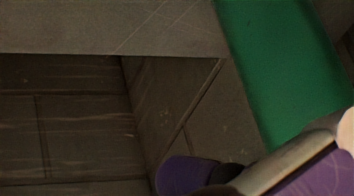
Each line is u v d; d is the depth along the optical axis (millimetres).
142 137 1163
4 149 1057
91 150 1123
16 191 1017
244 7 433
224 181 143
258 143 772
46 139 1101
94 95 1202
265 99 401
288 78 393
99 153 1125
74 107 1167
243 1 435
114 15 498
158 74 1086
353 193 106
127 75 1242
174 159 154
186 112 976
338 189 104
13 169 1040
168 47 556
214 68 885
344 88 390
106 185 1090
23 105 1127
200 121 929
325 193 102
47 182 1050
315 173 103
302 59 397
